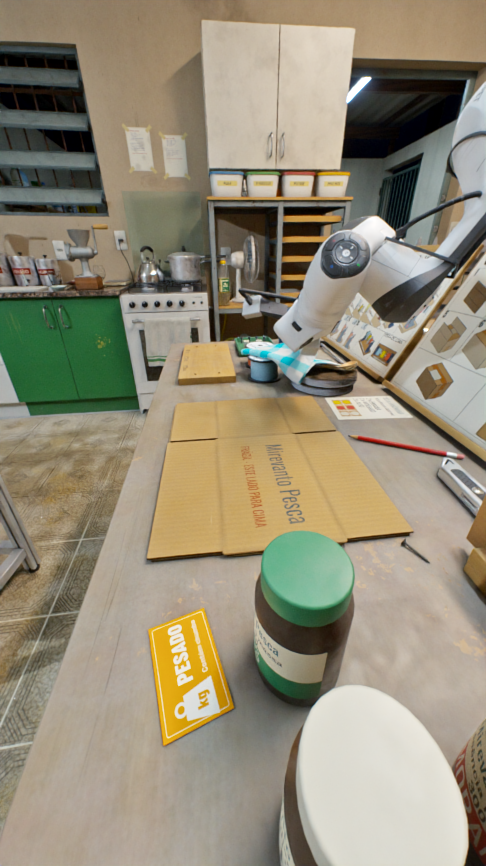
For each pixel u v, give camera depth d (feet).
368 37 6.529
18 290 6.477
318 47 5.802
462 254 1.595
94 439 7.029
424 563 1.114
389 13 6.406
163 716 0.756
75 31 6.050
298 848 0.425
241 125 6.159
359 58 6.670
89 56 6.216
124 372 7.530
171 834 0.613
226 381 2.633
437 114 18.887
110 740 0.726
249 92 5.962
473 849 0.564
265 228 7.742
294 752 0.499
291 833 0.438
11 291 6.465
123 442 6.906
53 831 0.618
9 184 9.896
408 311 1.672
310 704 0.759
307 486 1.445
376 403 2.262
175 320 6.534
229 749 0.709
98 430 7.380
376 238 1.589
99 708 0.775
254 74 5.862
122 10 5.994
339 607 0.622
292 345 1.958
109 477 5.843
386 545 1.183
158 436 1.895
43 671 3.169
